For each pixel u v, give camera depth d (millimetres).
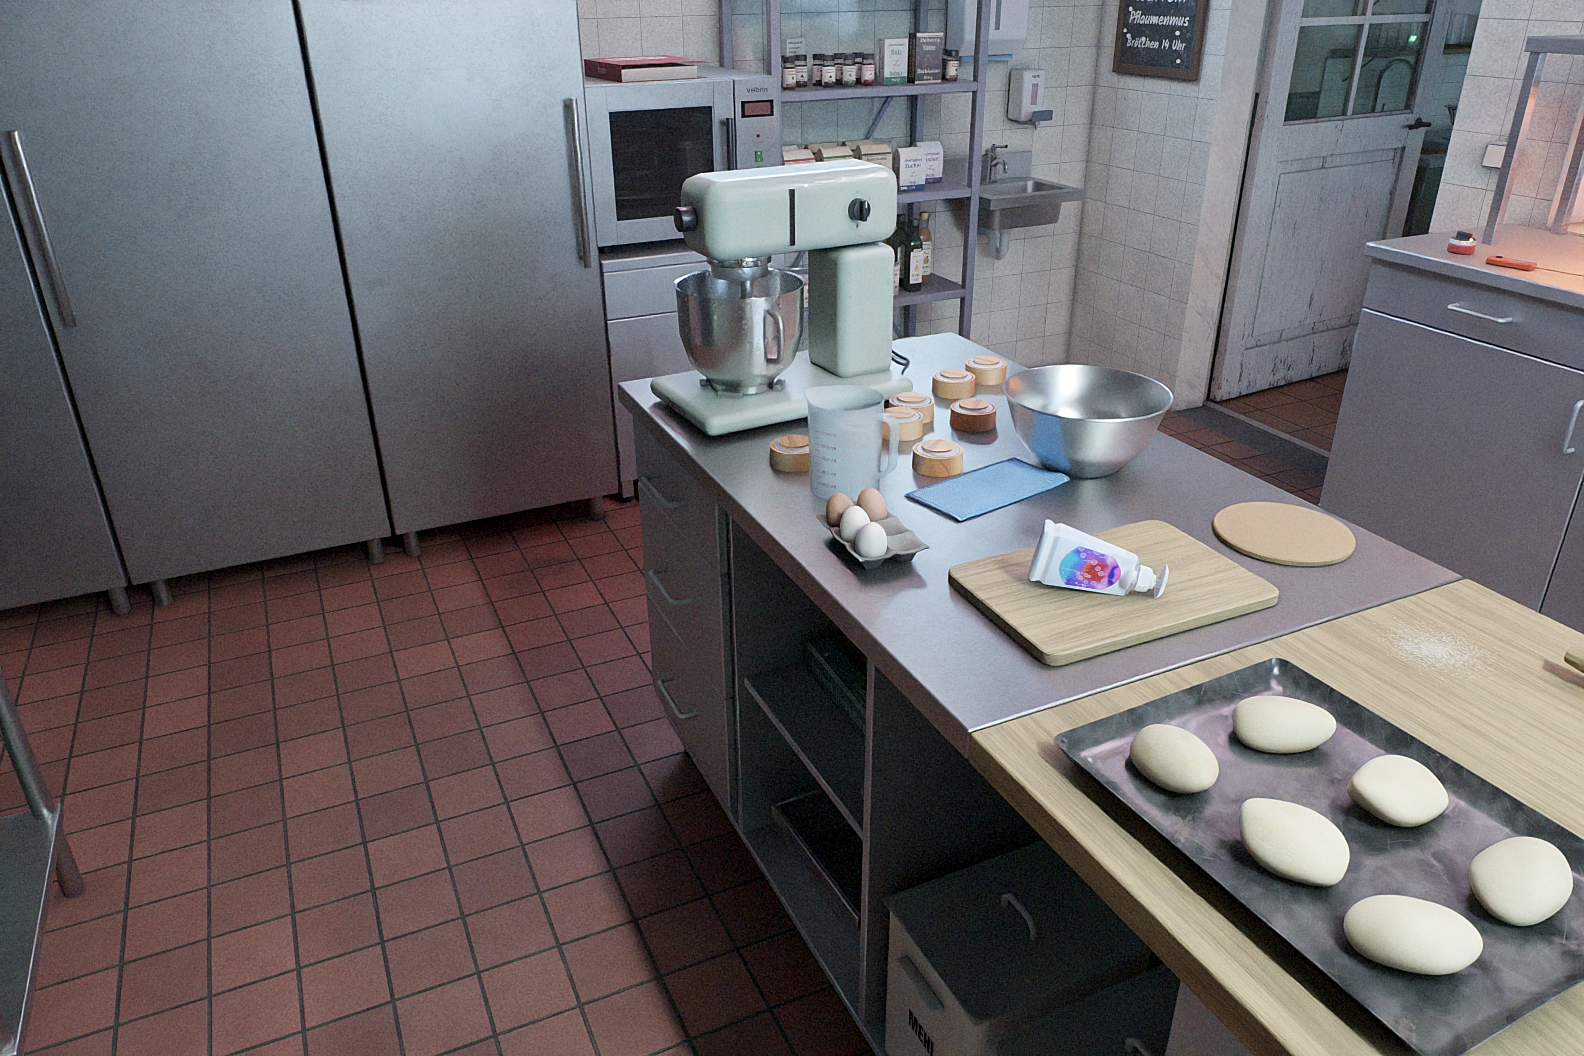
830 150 3850
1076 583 1412
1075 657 1308
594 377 3434
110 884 2251
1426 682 1266
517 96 3018
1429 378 2881
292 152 2847
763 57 4002
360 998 1994
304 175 2879
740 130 3484
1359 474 3134
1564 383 2572
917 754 1587
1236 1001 883
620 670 2930
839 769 1802
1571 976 883
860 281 2027
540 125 3073
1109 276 4771
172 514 3077
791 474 1812
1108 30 4485
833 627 2083
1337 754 1146
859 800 1734
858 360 2093
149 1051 1897
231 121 2763
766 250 1912
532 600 3264
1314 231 4567
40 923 1900
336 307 3041
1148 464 1833
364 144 2909
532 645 3044
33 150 2618
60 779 2550
